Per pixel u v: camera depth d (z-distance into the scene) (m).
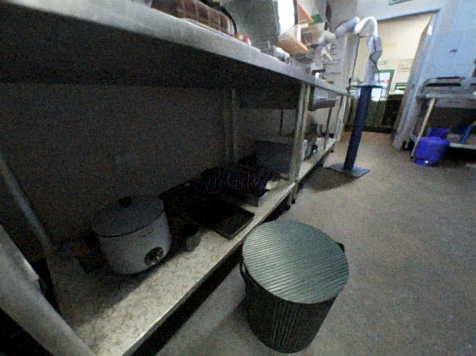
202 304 0.684
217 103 1.353
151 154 1.018
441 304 0.632
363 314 0.623
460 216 1.142
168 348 0.546
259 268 0.468
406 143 2.779
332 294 0.390
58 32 0.211
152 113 0.962
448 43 2.183
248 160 1.711
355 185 1.647
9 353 0.511
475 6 1.941
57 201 0.706
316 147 1.838
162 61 0.402
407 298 0.665
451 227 1.042
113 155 0.825
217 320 0.628
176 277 0.566
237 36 0.493
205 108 1.268
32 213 0.595
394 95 4.627
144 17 0.236
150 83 0.790
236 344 0.557
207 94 1.250
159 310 0.468
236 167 1.599
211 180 1.128
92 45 0.267
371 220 1.148
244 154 1.843
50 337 0.257
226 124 1.380
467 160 2.226
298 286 0.415
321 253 0.505
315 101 1.119
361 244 0.954
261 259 0.496
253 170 1.492
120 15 0.213
